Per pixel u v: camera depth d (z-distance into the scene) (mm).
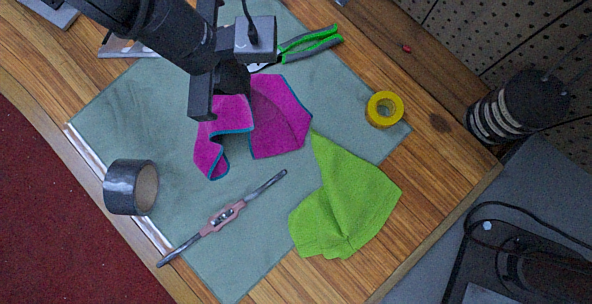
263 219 570
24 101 616
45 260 1453
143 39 283
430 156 585
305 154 588
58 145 600
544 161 600
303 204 545
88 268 1444
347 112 601
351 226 530
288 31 630
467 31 568
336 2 678
